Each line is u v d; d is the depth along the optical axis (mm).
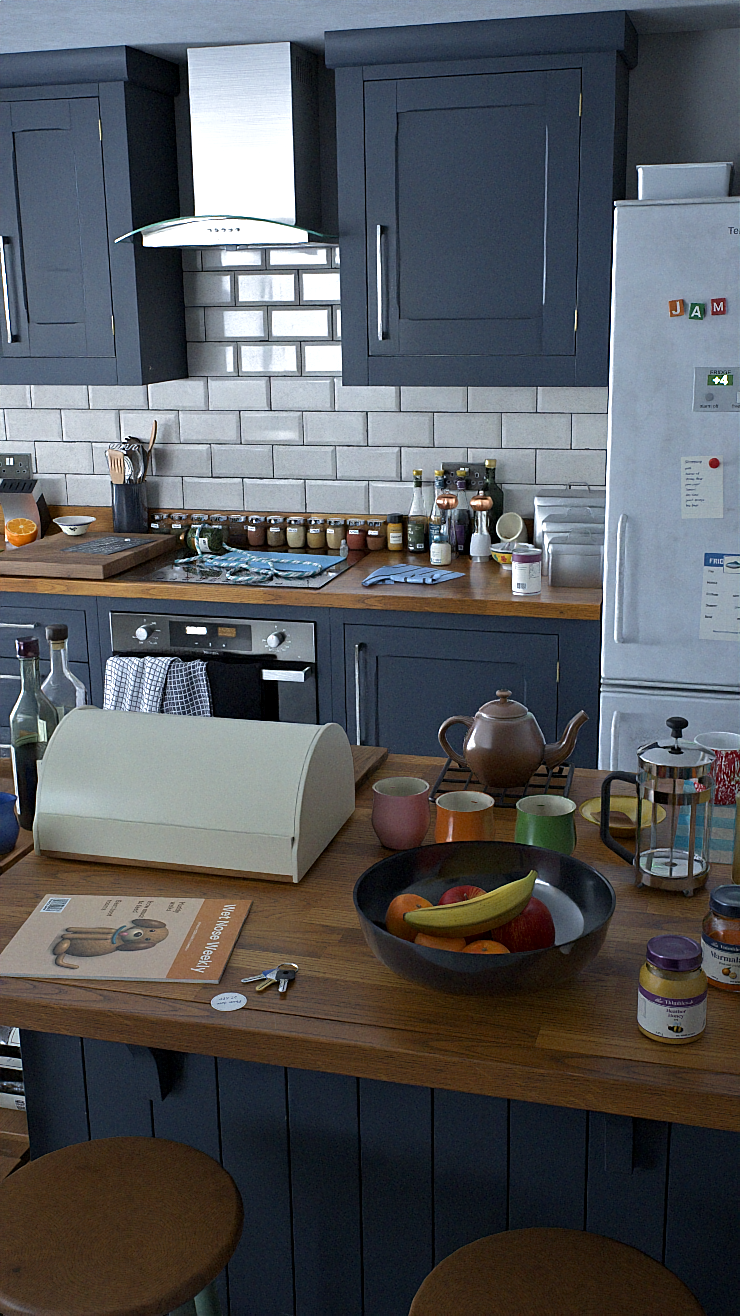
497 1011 1484
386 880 1644
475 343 3571
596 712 3448
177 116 3971
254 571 3796
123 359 3852
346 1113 1767
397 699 3598
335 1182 1800
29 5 3090
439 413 3977
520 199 3456
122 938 1655
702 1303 1695
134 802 1853
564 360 3520
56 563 3746
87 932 1673
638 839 1764
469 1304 1420
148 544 3997
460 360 3593
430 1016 1476
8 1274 1474
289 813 1794
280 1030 1454
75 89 3690
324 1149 1791
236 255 4019
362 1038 1435
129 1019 1495
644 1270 1463
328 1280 1844
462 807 1899
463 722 2099
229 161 3714
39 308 3879
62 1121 1900
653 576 3235
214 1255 1496
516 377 3565
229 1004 1507
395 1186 1775
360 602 3520
